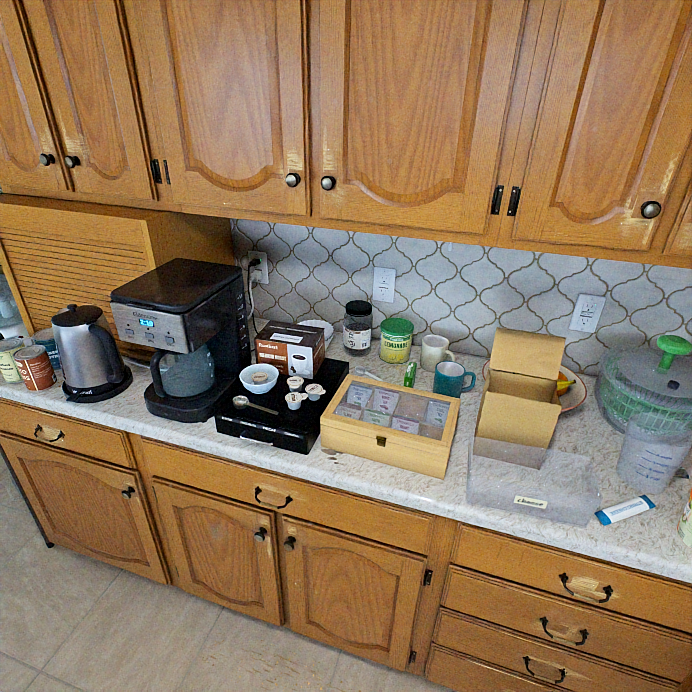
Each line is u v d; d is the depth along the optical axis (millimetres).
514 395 1063
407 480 997
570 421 1183
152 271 1126
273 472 1101
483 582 1042
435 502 950
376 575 1163
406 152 931
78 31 1025
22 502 2033
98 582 1717
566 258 1227
